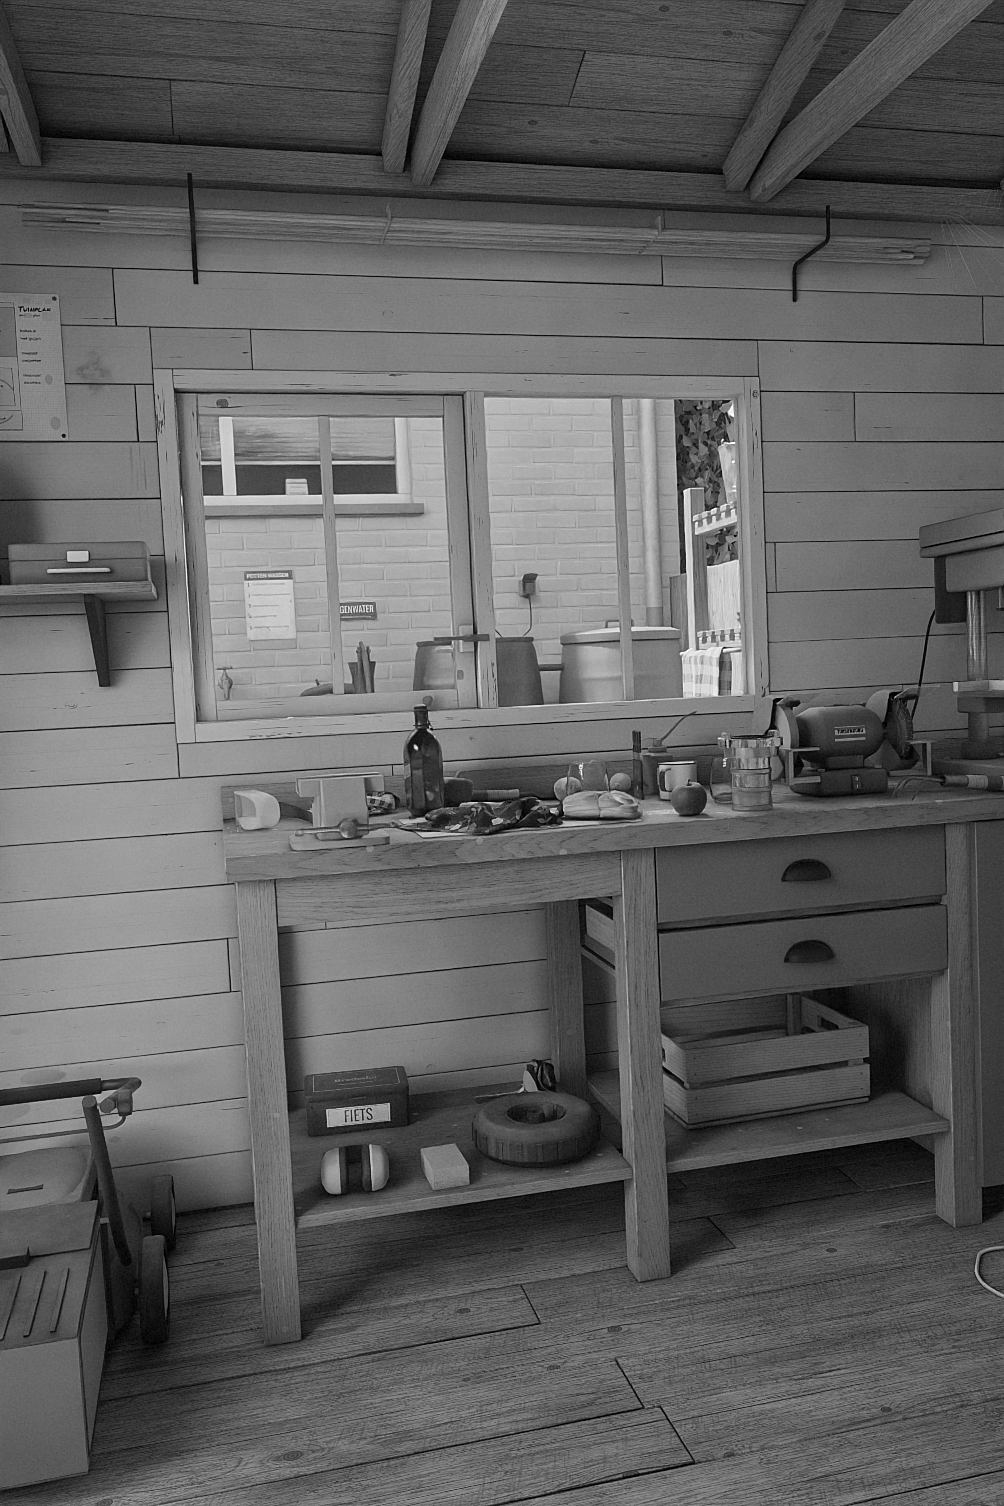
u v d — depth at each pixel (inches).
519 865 85.85
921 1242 93.72
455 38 83.22
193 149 98.41
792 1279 89.27
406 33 88.68
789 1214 99.53
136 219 95.72
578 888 86.99
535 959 110.77
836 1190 103.58
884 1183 104.54
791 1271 90.19
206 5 87.67
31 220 95.81
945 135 109.89
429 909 84.47
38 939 100.39
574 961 108.04
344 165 101.31
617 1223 99.32
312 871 81.05
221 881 103.68
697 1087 95.90
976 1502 64.70
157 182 98.80
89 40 89.33
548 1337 82.81
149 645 101.28
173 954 103.05
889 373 116.17
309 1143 96.90
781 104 99.92
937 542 111.20
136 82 93.47
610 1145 93.62
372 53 93.52
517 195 104.95
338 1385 78.30
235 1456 71.49
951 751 118.90
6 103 85.32
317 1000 106.18
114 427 99.74
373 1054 107.60
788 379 113.73
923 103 105.69
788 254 111.05
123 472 100.11
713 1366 78.41
